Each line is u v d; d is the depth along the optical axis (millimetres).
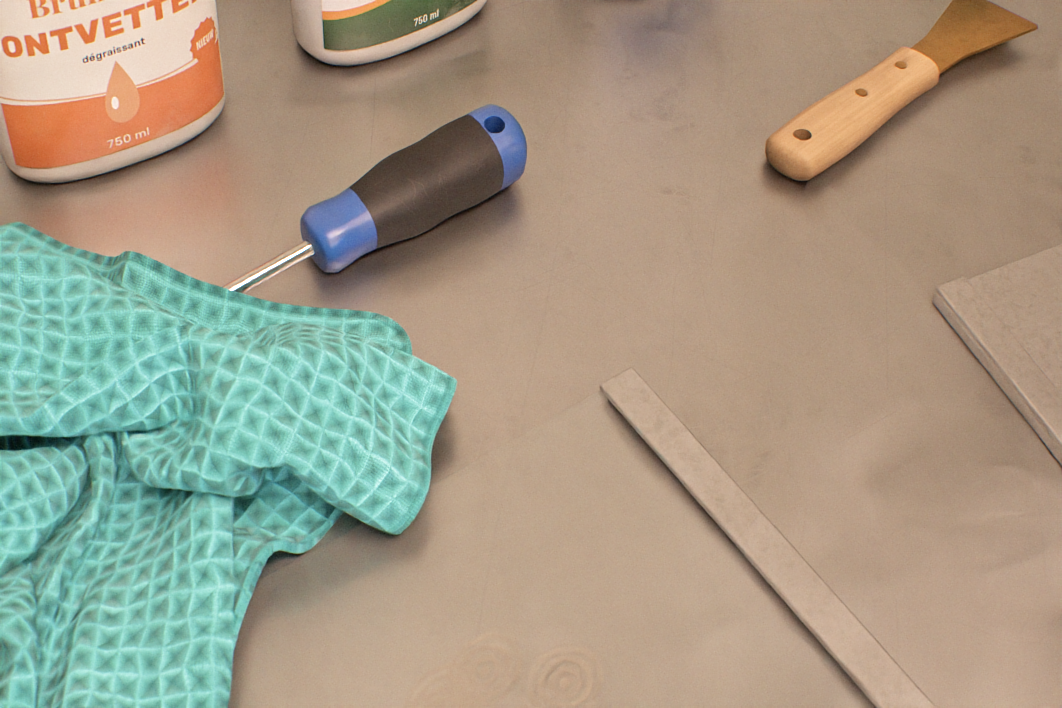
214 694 424
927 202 619
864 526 503
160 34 566
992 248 603
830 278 584
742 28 695
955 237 606
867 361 555
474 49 670
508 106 644
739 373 547
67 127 571
